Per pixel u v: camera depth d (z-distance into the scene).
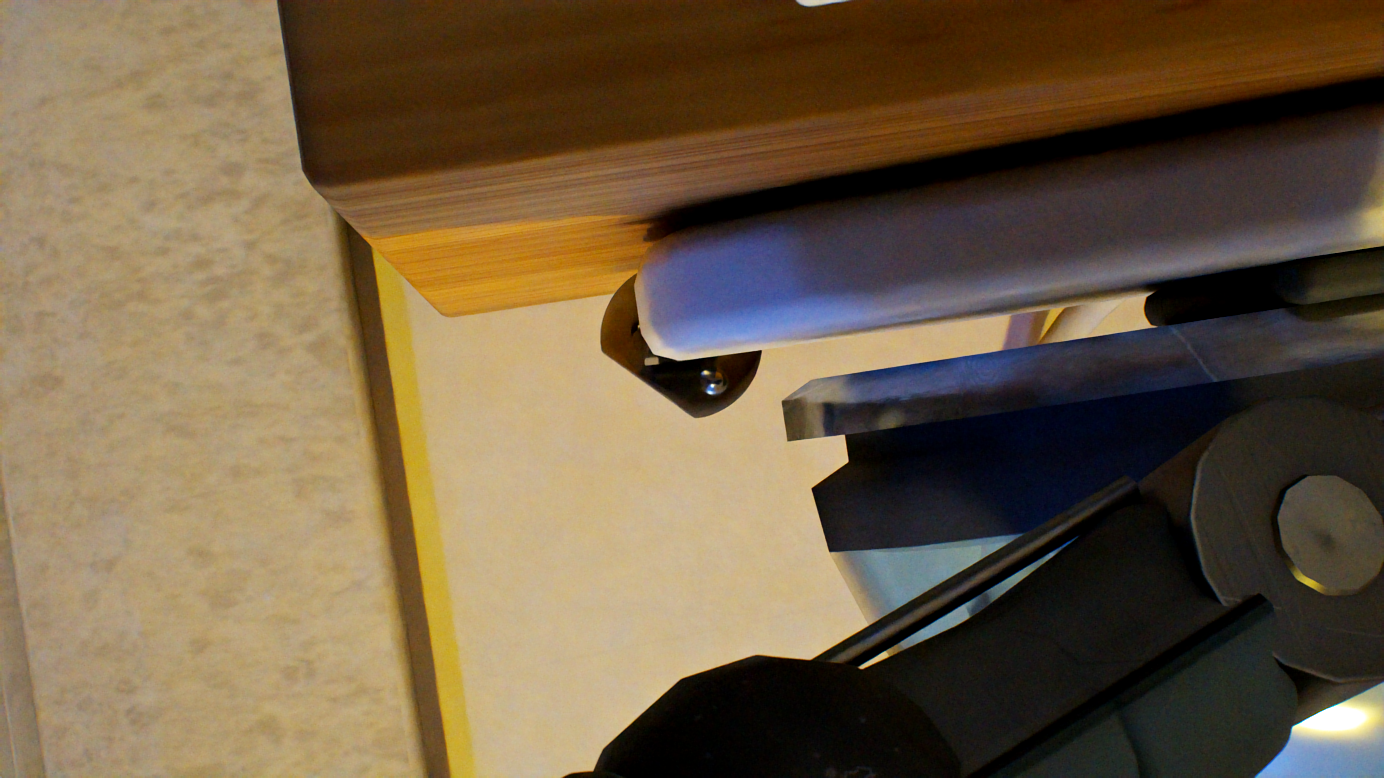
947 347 0.497
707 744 0.160
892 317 0.292
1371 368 0.303
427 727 0.491
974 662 0.171
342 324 0.475
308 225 0.475
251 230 0.475
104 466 0.473
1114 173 0.277
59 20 0.473
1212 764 0.172
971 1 0.226
